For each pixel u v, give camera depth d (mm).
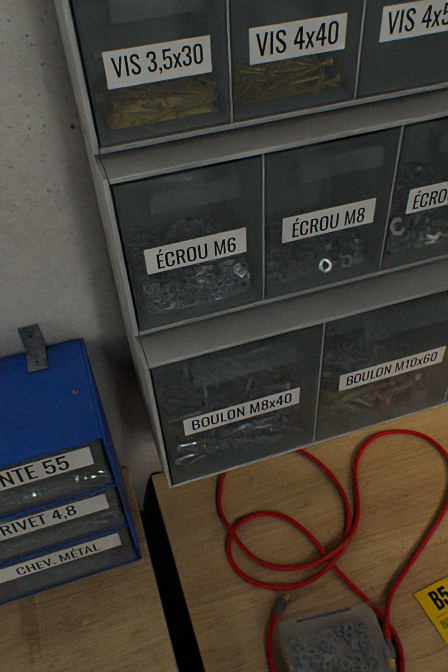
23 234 617
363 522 877
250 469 948
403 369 688
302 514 890
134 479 951
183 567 842
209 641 772
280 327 586
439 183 569
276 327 586
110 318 724
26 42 504
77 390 664
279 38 464
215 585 822
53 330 709
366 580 818
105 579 794
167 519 894
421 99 537
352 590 809
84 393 663
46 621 759
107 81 445
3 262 631
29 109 539
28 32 499
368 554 843
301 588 814
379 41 491
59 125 557
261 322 592
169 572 1188
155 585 785
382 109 527
